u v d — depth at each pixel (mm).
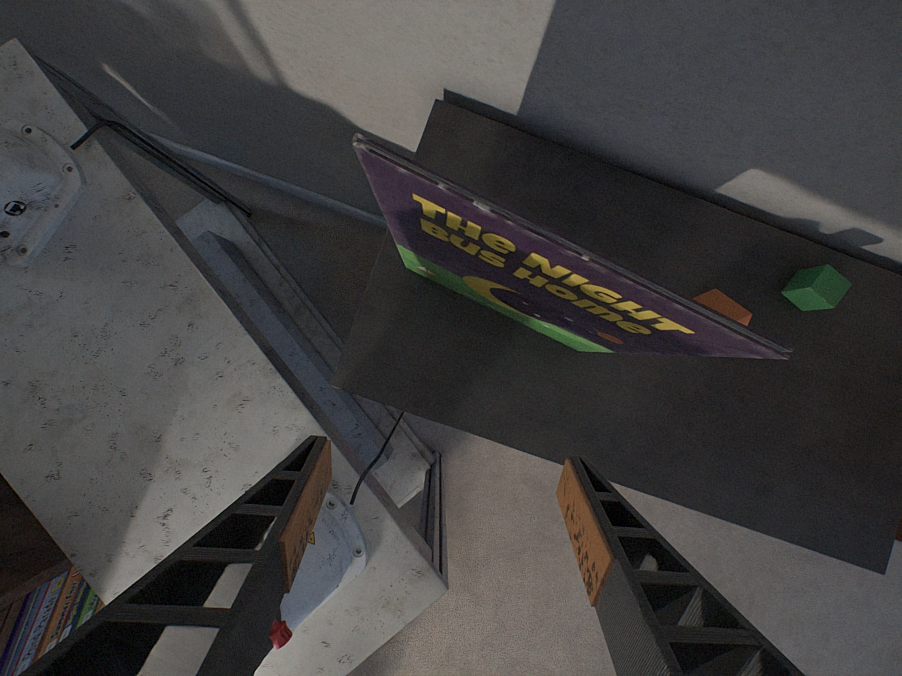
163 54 649
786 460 492
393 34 427
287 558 67
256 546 72
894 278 509
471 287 398
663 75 361
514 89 446
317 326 1068
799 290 473
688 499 482
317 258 1222
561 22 344
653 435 483
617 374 483
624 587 66
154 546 540
